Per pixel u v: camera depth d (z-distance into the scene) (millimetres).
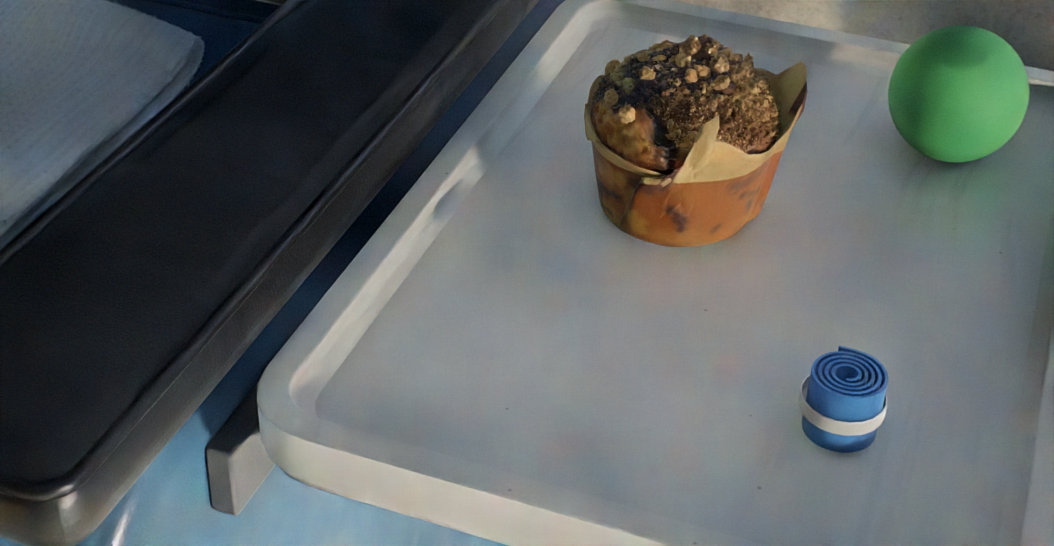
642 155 601
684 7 794
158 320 527
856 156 700
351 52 687
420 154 713
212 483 565
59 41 947
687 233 625
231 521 596
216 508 573
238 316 540
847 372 538
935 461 534
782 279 620
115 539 521
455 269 620
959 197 674
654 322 595
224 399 568
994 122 662
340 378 562
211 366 526
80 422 487
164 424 503
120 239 564
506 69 800
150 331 523
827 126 722
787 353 581
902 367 576
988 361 580
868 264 631
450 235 640
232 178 601
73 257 555
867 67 768
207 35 1023
